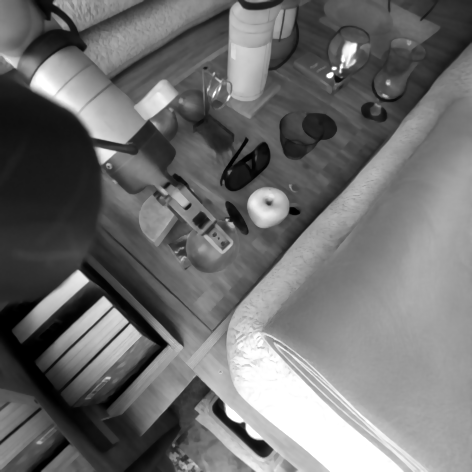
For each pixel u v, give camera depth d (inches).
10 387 10.33
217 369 20.87
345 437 15.23
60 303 14.99
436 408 13.27
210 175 27.04
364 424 14.22
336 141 28.80
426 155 19.05
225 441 37.58
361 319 14.37
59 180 2.09
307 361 13.55
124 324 14.60
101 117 11.79
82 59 11.38
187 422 37.75
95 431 14.10
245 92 28.74
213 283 23.19
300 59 32.03
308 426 15.86
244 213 25.62
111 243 24.31
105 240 24.40
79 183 2.28
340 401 14.63
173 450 51.98
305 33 35.40
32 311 14.80
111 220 25.10
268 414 16.81
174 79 31.59
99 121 11.81
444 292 16.19
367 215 18.11
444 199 17.40
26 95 2.10
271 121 29.60
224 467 38.39
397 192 17.97
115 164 12.72
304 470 18.52
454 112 20.84
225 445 38.44
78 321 14.61
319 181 27.01
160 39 30.98
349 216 20.29
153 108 12.46
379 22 36.94
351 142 28.80
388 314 14.78
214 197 26.17
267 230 25.04
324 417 15.59
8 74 24.53
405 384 13.71
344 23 36.45
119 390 18.27
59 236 2.20
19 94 2.05
